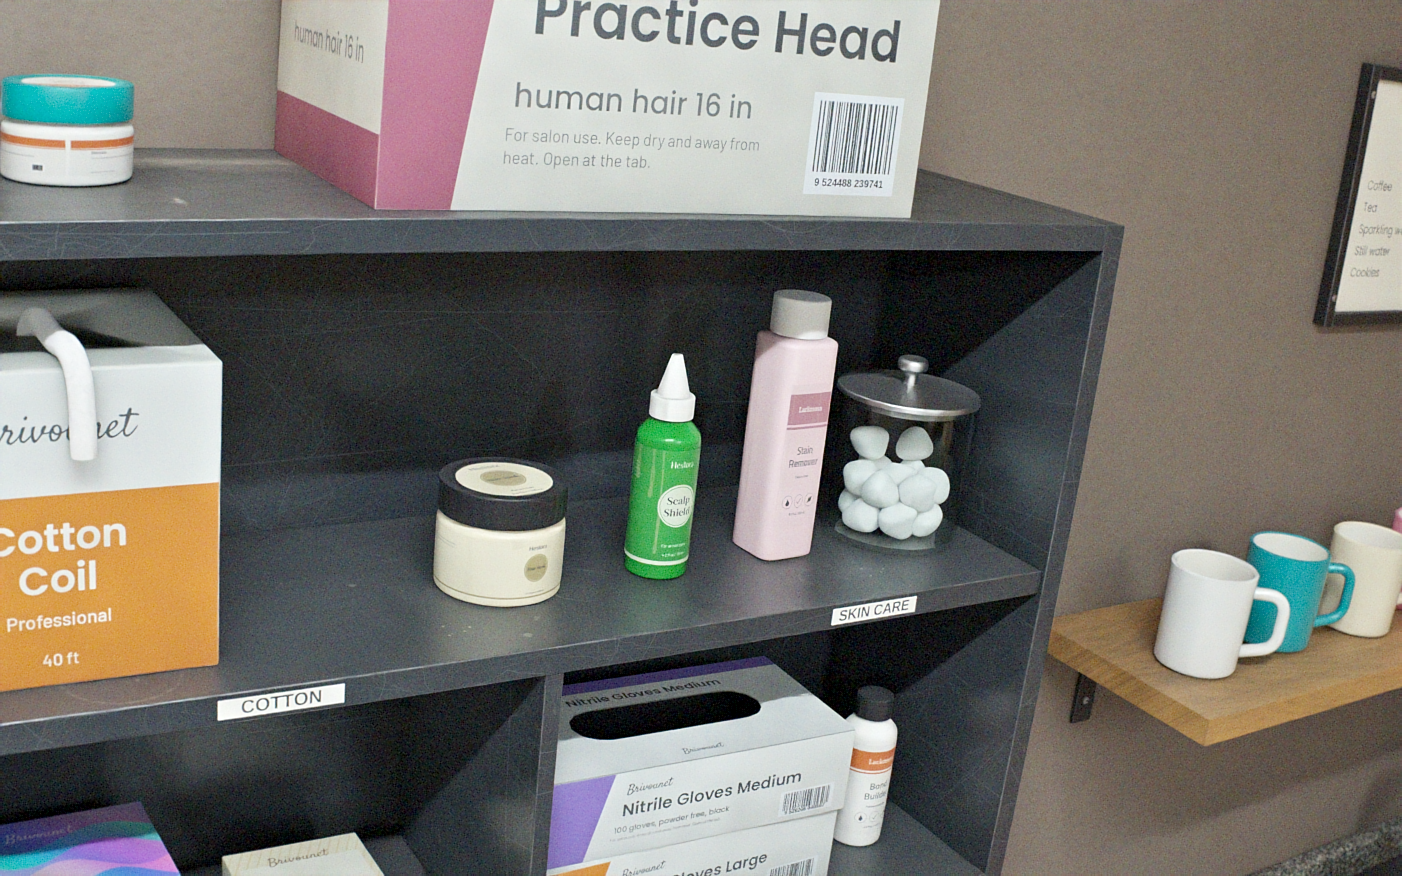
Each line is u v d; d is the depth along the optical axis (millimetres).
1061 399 1081
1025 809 1551
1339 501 1688
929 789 1229
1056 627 1452
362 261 1001
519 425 1100
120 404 760
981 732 1172
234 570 954
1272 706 1336
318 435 1021
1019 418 1118
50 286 900
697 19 840
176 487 788
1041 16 1248
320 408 1016
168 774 1036
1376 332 1631
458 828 1042
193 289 948
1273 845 1844
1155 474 1498
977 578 1080
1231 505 1580
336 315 1003
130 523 781
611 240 837
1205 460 1534
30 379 732
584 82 819
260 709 814
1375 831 1955
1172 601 1373
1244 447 1563
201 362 776
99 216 699
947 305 1177
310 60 873
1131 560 1518
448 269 1035
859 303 1228
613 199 848
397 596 946
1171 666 1378
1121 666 1380
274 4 928
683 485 998
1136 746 1620
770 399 1043
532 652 896
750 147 881
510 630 918
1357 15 1462
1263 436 1575
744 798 1073
